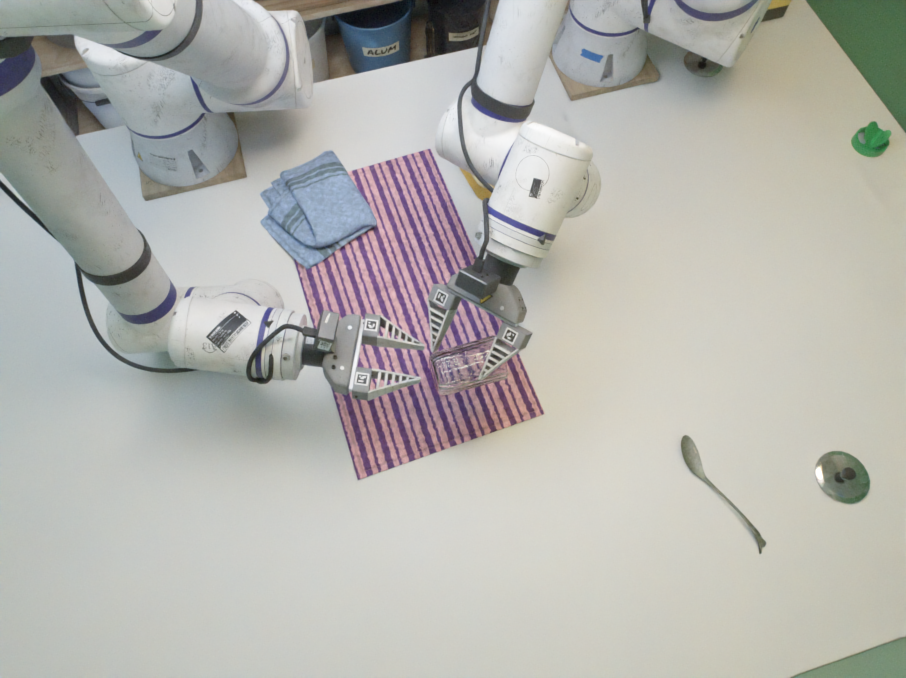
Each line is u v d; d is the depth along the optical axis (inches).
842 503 41.10
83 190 30.27
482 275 33.18
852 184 51.43
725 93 55.49
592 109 54.83
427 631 38.16
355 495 41.49
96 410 43.96
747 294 47.38
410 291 47.46
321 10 81.43
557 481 41.78
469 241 49.22
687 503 41.16
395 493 41.52
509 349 35.83
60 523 40.87
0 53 23.25
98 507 41.27
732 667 37.28
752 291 47.48
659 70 56.64
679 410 43.72
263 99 42.19
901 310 46.76
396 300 47.15
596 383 44.56
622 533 40.41
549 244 34.28
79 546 40.28
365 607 38.72
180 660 37.60
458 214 50.26
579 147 32.21
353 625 38.32
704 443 42.77
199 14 28.32
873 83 55.40
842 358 45.23
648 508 41.04
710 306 46.99
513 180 32.98
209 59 32.19
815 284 47.69
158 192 50.69
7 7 21.17
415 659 37.55
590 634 38.04
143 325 38.68
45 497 41.55
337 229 47.94
